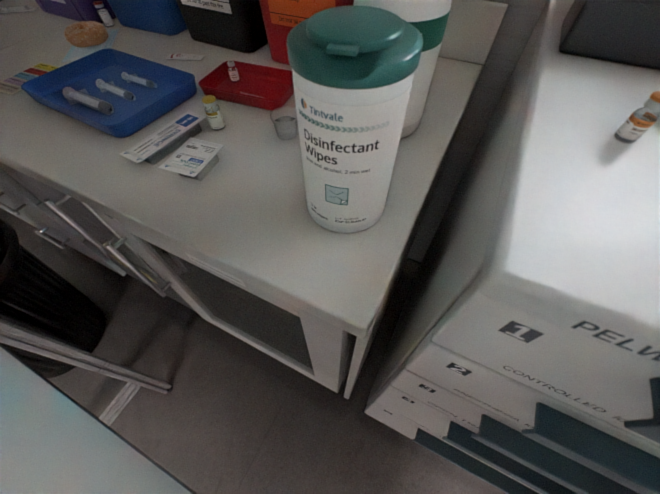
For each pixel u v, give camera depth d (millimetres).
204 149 426
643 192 207
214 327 1230
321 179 300
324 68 213
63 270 1399
